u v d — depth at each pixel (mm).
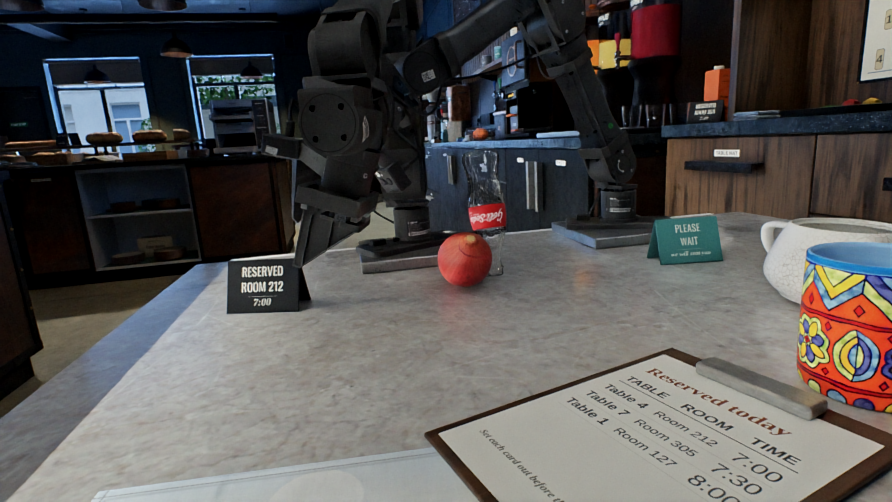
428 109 5120
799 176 1105
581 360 422
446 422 342
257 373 435
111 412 383
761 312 505
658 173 1669
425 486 277
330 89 461
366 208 567
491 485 268
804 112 1330
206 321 579
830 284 329
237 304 598
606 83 2088
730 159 1294
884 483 261
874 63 1357
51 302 3358
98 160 3615
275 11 7942
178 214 4192
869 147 955
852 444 284
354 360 449
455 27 697
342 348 478
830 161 1033
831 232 475
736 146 1270
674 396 346
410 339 490
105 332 2706
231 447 328
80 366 473
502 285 650
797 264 491
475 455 294
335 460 305
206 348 498
